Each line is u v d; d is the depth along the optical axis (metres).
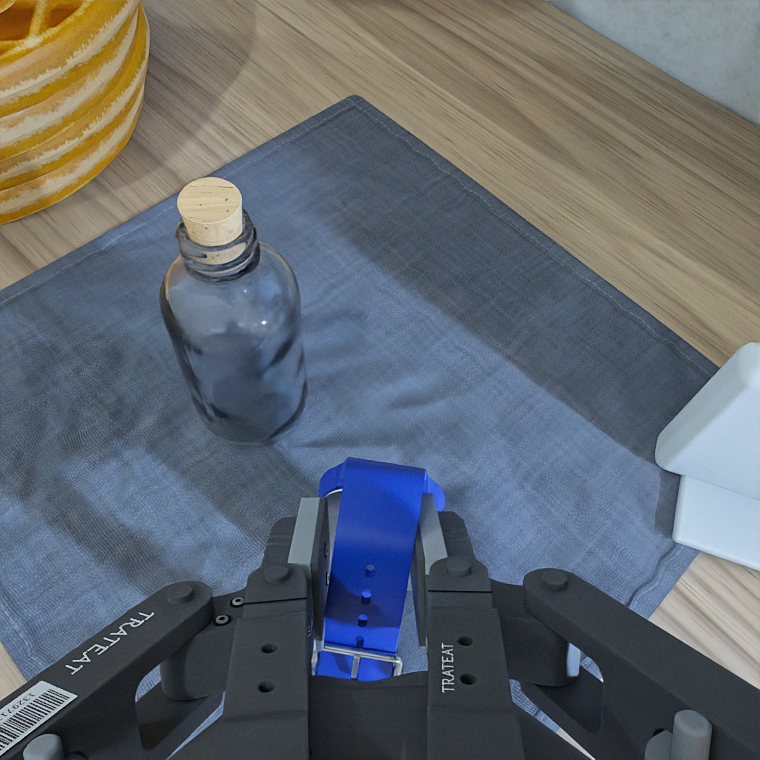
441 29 0.372
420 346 0.266
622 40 0.389
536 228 0.300
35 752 0.096
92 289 0.272
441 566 0.142
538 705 0.134
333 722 0.101
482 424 0.250
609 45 0.372
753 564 0.224
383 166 0.315
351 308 0.273
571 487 0.239
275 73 0.346
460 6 0.384
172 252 0.283
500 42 0.369
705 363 0.268
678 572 0.225
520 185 0.314
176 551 0.221
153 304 0.270
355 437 0.245
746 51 0.344
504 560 0.225
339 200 0.303
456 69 0.355
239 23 0.366
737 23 0.339
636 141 0.334
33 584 0.213
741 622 0.220
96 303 0.269
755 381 0.188
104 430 0.241
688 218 0.309
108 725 0.111
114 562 0.218
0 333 0.259
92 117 0.277
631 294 0.285
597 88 0.353
